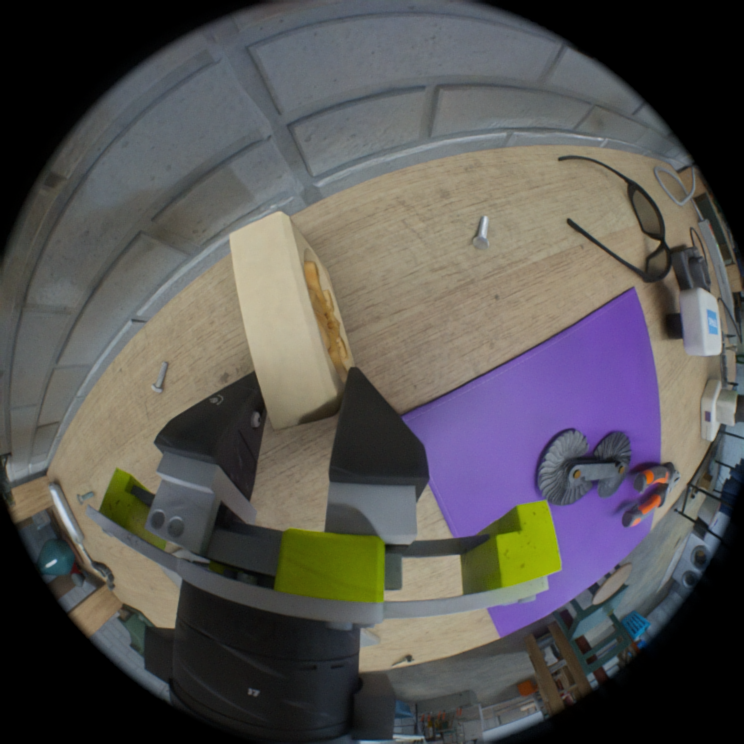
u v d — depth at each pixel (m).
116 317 0.176
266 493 0.196
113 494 0.060
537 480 0.179
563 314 0.174
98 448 0.213
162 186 0.097
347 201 0.178
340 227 0.180
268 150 0.122
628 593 1.069
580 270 0.169
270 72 0.059
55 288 0.079
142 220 0.112
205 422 0.074
